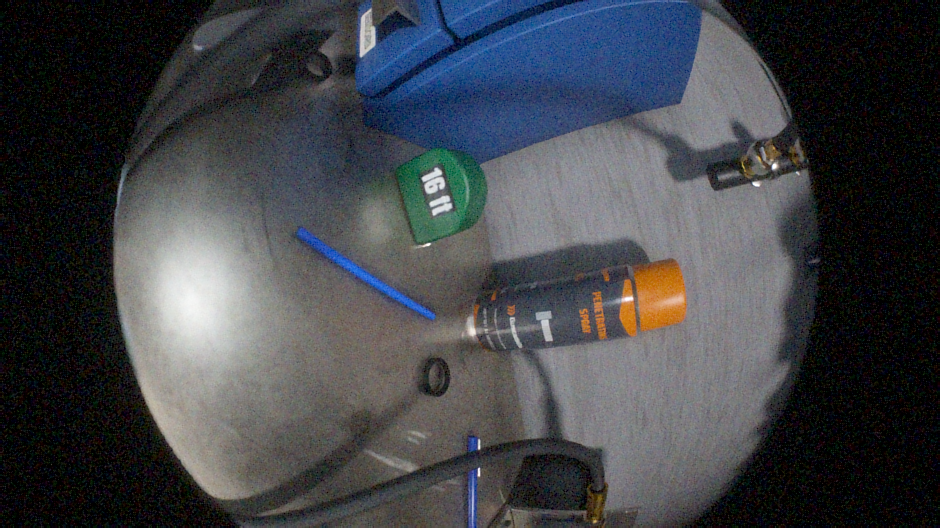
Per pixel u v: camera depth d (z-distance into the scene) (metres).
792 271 0.134
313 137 0.147
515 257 0.327
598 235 0.277
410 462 0.154
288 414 0.100
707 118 0.196
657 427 0.232
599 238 0.276
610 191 0.267
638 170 0.249
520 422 0.313
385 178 0.201
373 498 0.089
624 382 0.260
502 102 0.198
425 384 0.184
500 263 0.337
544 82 0.175
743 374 0.174
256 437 0.079
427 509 0.148
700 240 0.217
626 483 0.242
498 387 0.282
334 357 0.134
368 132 0.192
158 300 0.055
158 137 0.052
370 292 0.169
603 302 0.200
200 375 0.067
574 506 0.278
